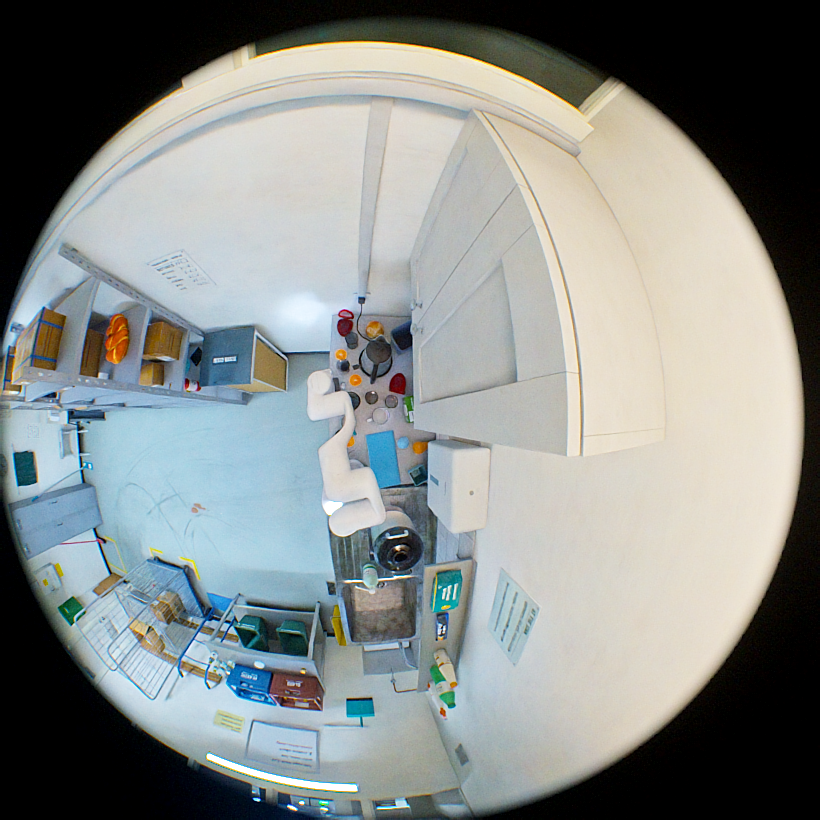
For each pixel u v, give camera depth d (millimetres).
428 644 776
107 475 1512
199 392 1371
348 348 1222
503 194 188
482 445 802
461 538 927
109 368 580
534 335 196
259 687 891
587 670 200
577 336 162
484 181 215
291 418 2019
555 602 376
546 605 401
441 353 481
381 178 395
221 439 1894
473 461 725
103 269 282
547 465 483
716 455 112
